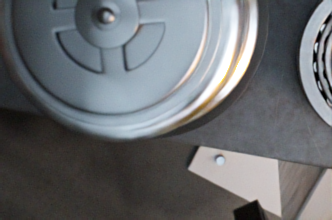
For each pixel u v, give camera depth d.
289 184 0.784
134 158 1.158
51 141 1.139
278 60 0.282
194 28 0.160
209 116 0.212
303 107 0.286
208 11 0.161
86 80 0.159
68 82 0.159
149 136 0.170
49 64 0.158
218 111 0.213
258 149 0.287
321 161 0.290
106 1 0.156
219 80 0.169
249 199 1.176
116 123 0.164
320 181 0.343
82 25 0.156
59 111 0.162
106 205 1.164
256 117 0.285
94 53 0.161
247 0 0.203
